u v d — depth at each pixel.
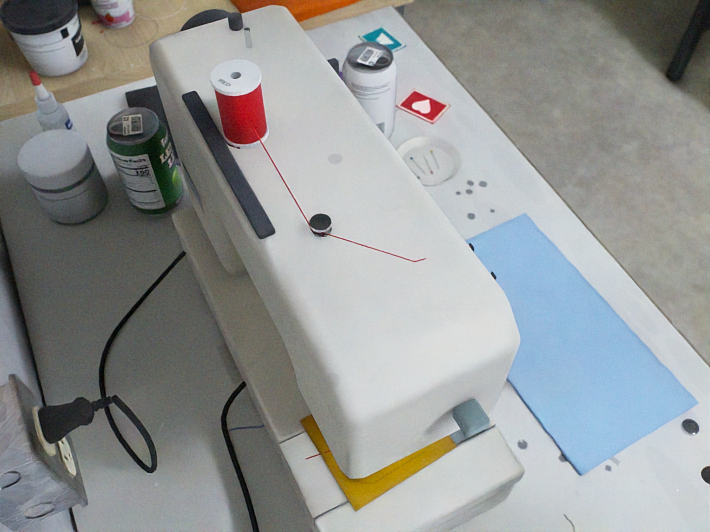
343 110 0.503
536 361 0.709
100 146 0.894
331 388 0.387
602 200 1.843
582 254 0.791
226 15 0.600
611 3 2.357
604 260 0.786
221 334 0.731
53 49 0.936
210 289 0.671
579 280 0.763
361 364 0.385
